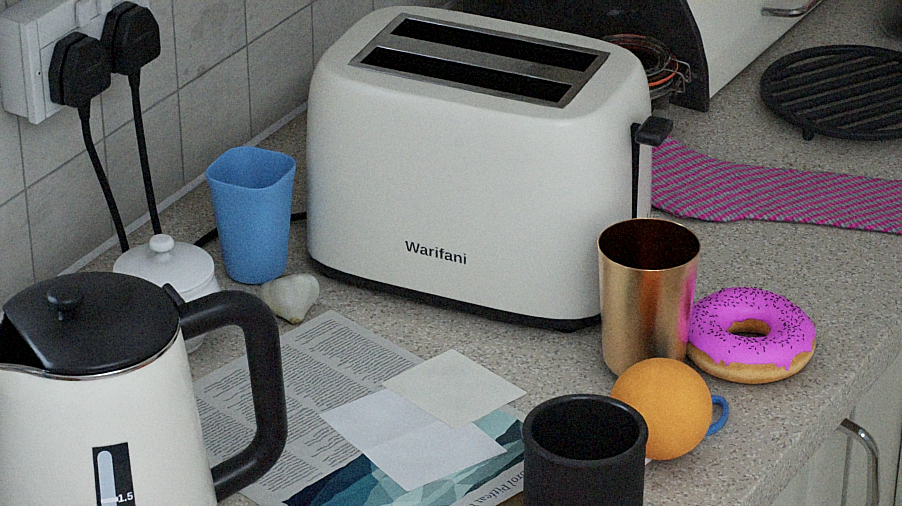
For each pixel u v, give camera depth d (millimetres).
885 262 2135
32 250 2068
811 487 2115
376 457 1896
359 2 2400
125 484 1652
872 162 2281
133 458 1648
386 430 1926
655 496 1858
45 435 1636
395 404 1956
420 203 2023
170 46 2154
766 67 2438
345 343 2029
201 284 1981
